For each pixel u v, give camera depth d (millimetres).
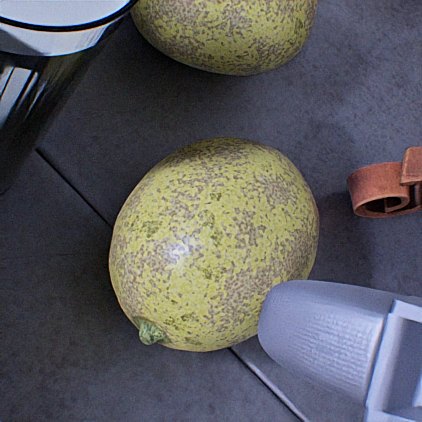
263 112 383
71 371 286
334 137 398
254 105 382
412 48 460
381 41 449
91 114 337
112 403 288
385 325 150
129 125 343
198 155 279
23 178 309
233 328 267
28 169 312
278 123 384
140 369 299
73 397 282
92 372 290
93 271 307
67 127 328
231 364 318
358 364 151
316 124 396
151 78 360
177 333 266
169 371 304
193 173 271
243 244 260
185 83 368
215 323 263
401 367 151
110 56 354
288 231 271
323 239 367
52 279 298
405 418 148
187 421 299
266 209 268
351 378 152
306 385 330
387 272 377
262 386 320
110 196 324
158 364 303
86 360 291
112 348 297
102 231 316
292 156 380
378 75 435
